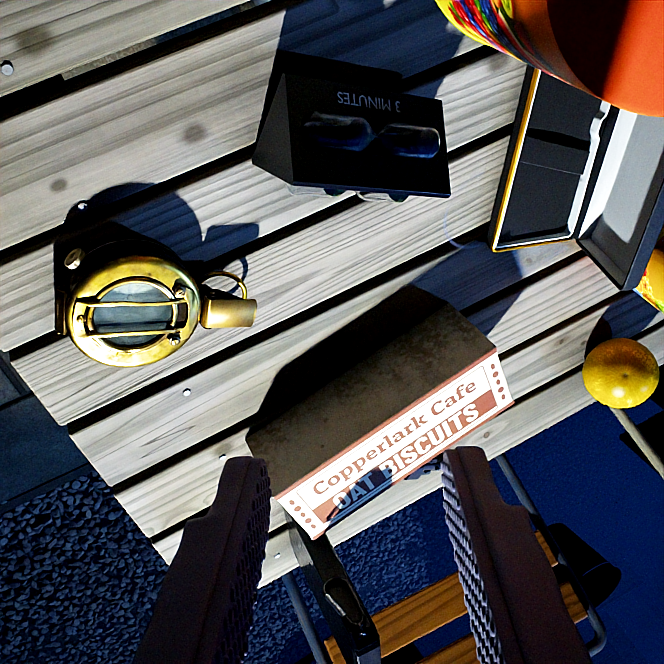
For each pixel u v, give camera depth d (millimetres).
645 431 2333
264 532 191
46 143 329
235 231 400
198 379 452
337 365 501
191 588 140
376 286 475
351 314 478
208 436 486
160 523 515
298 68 362
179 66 335
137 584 1693
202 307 397
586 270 563
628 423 1076
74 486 1426
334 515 499
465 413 497
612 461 2439
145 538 1636
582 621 2556
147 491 490
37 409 1282
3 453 1305
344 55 369
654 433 2319
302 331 467
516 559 142
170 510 512
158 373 435
